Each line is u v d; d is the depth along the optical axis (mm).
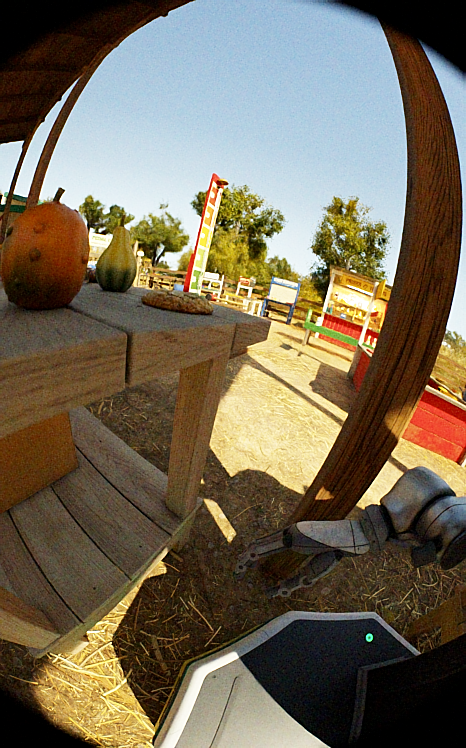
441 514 123
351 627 215
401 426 307
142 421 1145
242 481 923
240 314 330
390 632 173
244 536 669
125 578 303
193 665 169
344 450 369
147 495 517
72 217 109
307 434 1397
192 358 182
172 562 527
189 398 370
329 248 11624
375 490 962
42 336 81
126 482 534
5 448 300
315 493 419
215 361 339
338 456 378
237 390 1796
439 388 1692
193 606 409
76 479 480
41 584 208
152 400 1363
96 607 223
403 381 293
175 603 407
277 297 8812
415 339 270
